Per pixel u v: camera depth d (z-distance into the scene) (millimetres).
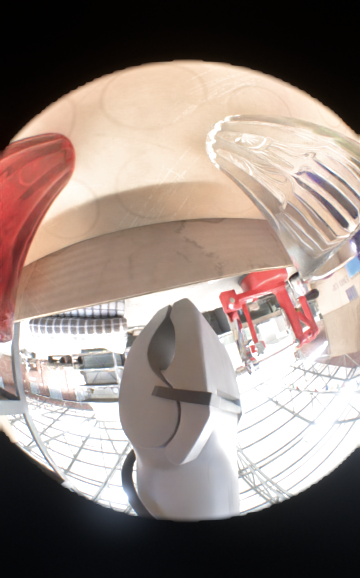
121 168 54
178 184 75
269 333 3421
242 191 88
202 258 90
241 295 231
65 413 5819
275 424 4239
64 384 8078
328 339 269
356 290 169
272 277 210
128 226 96
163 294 234
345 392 1319
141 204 82
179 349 75
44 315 66
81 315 149
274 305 3960
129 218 89
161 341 105
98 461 2261
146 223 99
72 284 74
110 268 81
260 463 2051
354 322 171
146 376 70
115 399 2317
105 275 79
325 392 2794
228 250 96
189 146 52
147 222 98
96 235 91
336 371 5074
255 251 98
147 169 60
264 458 2222
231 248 97
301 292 314
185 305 115
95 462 2087
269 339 3341
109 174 55
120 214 84
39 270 75
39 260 79
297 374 7865
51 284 72
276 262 96
